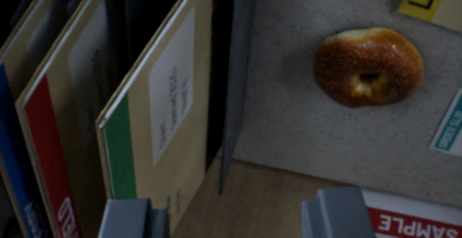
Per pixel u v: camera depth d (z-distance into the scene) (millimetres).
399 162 854
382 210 936
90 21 562
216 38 664
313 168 904
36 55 567
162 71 565
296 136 862
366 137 833
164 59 559
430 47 701
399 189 896
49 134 558
